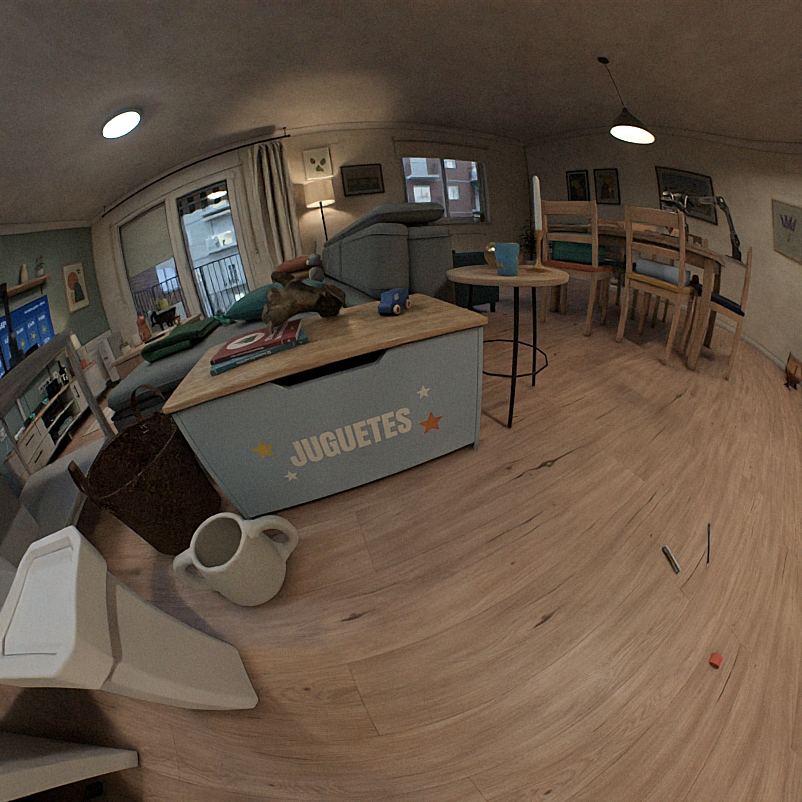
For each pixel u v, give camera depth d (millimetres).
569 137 2376
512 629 366
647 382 987
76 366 564
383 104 1993
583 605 360
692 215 1339
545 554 496
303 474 635
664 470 574
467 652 343
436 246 912
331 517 676
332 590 492
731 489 364
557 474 690
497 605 421
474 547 553
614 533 480
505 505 640
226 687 186
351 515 678
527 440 835
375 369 578
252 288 3030
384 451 695
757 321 900
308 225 2950
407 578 509
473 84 1520
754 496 255
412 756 125
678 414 753
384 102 1946
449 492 710
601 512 544
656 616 241
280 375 494
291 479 628
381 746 153
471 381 696
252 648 343
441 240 906
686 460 564
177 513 508
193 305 2792
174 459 525
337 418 598
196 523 570
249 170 2314
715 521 331
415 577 509
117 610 113
